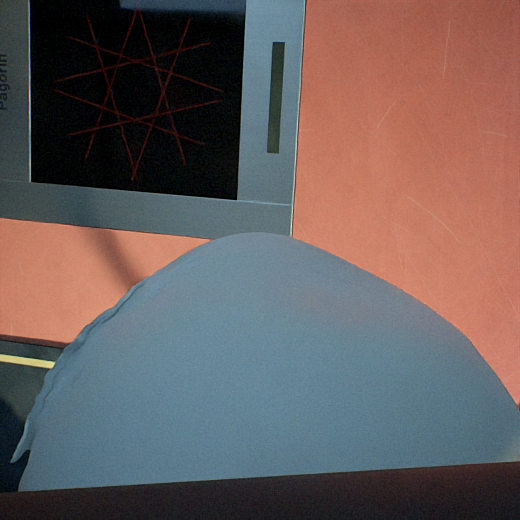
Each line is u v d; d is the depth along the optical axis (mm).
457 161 371
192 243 410
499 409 99
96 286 427
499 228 372
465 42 361
